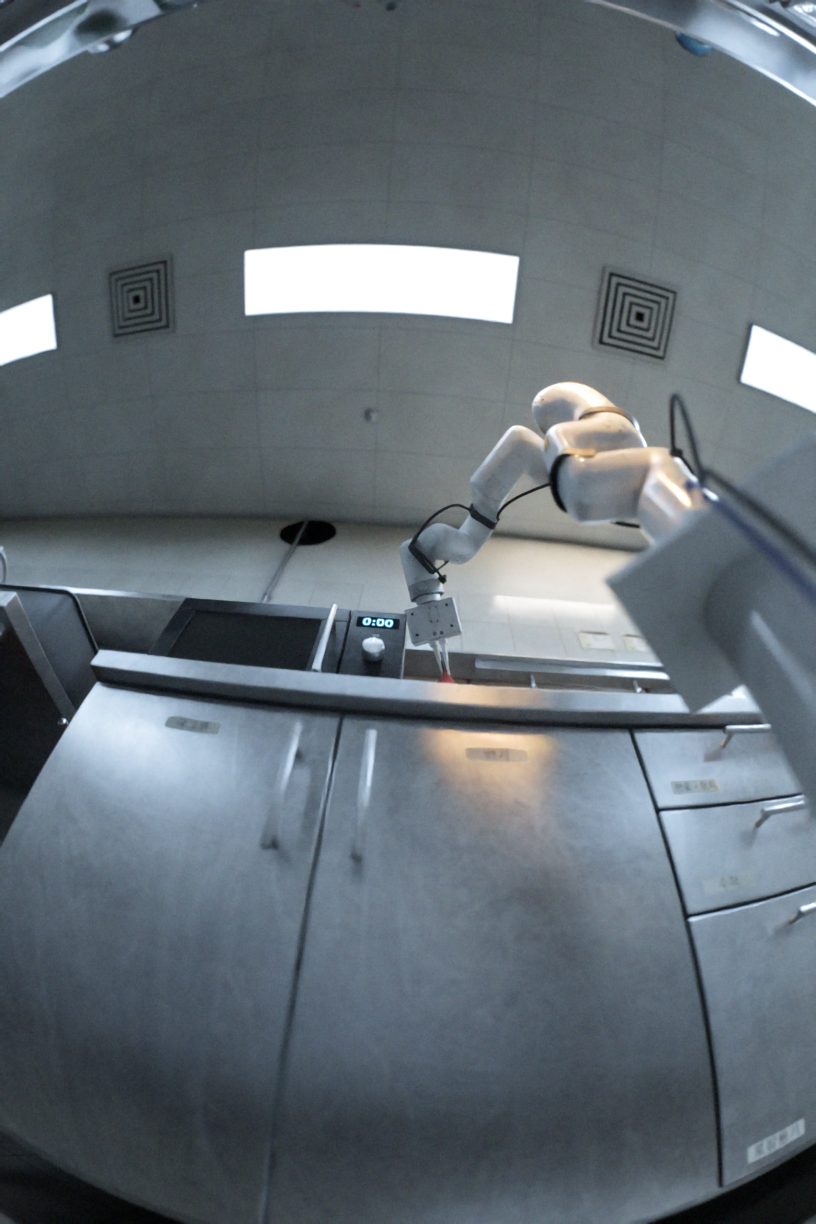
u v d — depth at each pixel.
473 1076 0.277
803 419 1.785
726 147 0.988
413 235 1.513
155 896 0.388
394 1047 0.299
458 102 1.086
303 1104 0.245
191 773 0.520
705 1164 0.155
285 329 1.785
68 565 1.932
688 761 0.574
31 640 0.621
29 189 1.103
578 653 1.645
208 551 2.078
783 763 0.562
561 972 0.358
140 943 0.343
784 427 1.838
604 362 1.802
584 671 1.597
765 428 1.865
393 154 1.270
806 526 0.286
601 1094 0.249
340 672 0.781
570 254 1.510
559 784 0.546
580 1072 0.271
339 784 0.532
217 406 2.009
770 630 0.260
